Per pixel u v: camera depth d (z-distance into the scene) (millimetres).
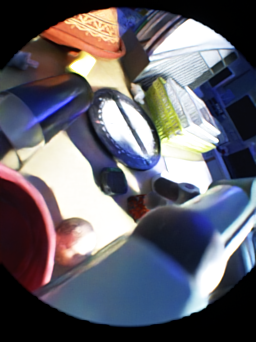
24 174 145
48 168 165
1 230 109
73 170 186
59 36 204
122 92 351
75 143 204
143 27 364
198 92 1771
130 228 209
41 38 237
